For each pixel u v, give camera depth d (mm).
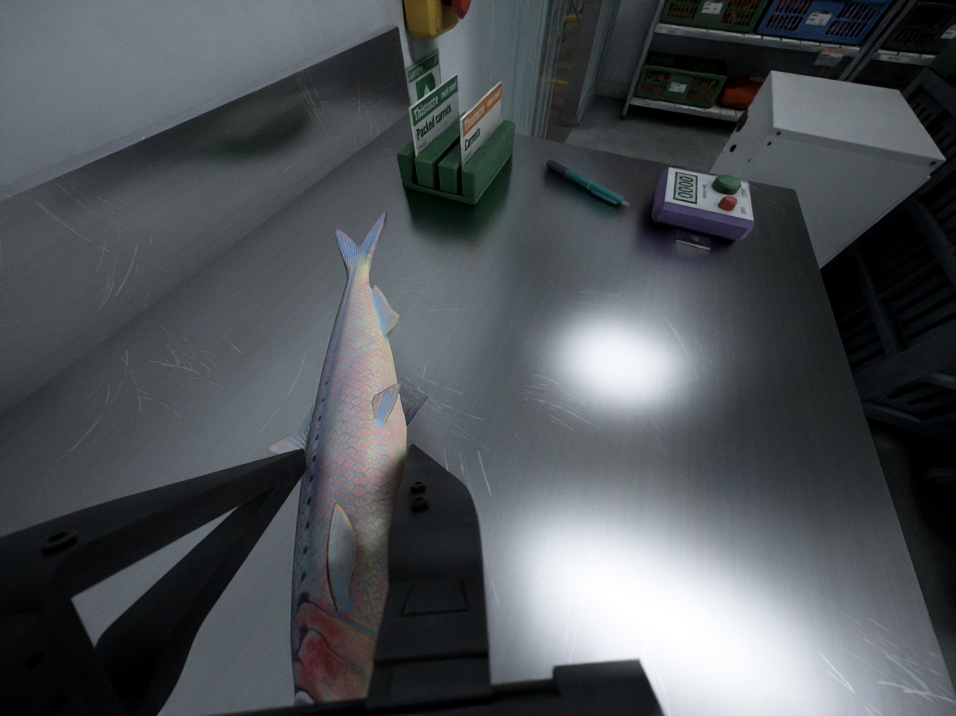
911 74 2297
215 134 280
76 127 236
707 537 191
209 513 90
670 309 293
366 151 442
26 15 204
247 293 288
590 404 237
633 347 268
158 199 258
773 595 176
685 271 323
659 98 2527
